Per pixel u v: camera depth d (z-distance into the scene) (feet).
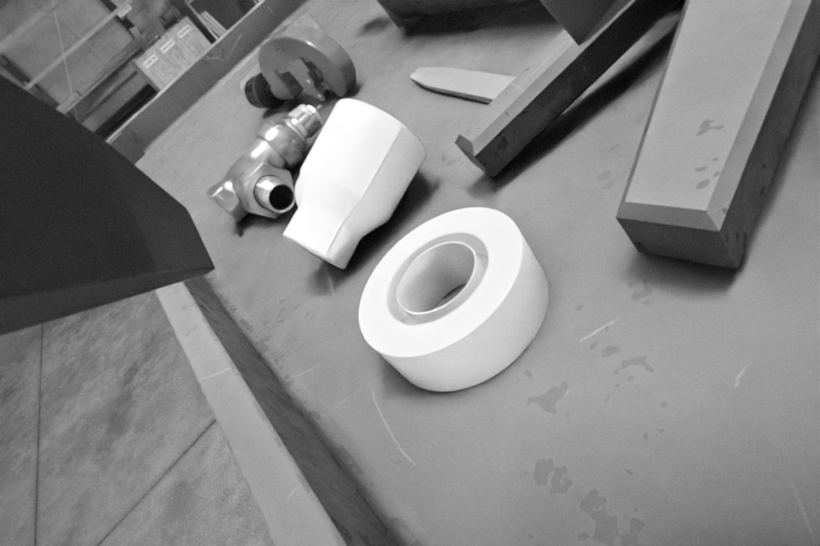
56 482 6.496
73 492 6.135
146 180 0.209
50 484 6.544
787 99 0.424
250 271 0.887
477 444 0.446
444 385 0.490
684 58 0.466
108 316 9.174
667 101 0.453
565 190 0.589
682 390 0.384
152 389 6.674
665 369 0.400
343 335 0.640
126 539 5.075
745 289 0.406
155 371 6.938
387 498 0.457
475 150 0.618
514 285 0.453
